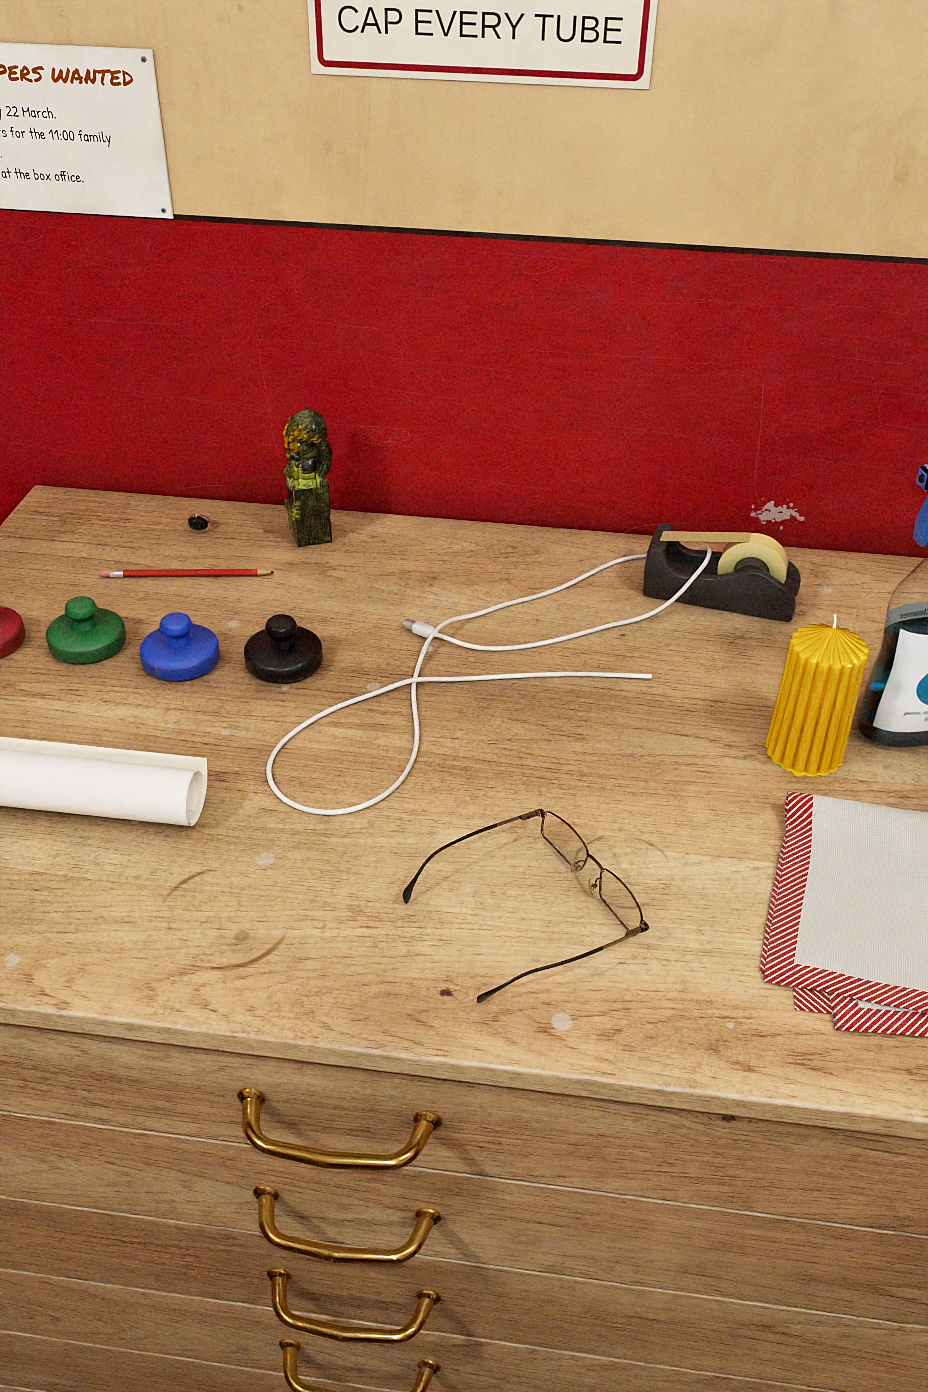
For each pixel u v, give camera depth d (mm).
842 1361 1009
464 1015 842
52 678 1130
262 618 1210
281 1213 986
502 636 1192
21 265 1257
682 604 1240
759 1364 1031
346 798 1009
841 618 1224
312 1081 869
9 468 1409
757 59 1054
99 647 1140
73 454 1386
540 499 1340
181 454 1367
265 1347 1139
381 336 1251
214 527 1344
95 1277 1099
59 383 1334
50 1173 997
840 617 1225
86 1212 1029
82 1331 1171
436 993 856
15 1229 1064
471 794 1015
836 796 1020
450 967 874
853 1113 789
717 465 1288
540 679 1139
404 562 1294
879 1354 994
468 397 1279
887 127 1072
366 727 1081
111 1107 925
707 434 1268
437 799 1010
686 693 1125
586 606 1234
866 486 1279
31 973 864
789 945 887
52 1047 887
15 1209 1042
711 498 1312
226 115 1141
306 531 1305
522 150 1124
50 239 1236
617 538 1338
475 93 1101
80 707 1097
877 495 1284
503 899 925
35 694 1111
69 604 1142
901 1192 854
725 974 873
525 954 884
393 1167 847
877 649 1184
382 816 993
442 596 1245
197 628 1158
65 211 1213
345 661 1156
